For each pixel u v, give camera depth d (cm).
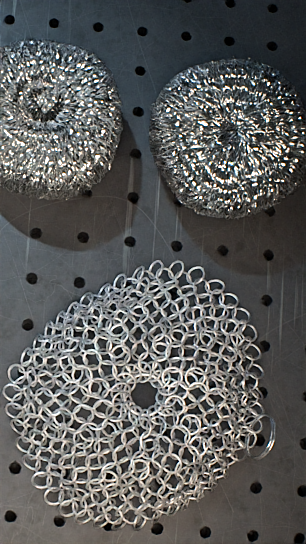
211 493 52.1
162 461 49.6
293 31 56.6
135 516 52.0
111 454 52.5
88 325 53.7
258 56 56.3
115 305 53.9
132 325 53.7
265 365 53.2
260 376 52.2
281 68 56.2
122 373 49.8
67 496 52.2
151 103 55.9
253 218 54.6
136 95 55.9
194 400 49.9
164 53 56.4
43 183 51.7
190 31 56.6
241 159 50.7
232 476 52.2
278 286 54.0
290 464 52.3
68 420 54.1
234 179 50.8
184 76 51.3
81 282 55.2
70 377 54.5
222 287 54.0
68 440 50.3
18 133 51.2
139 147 55.4
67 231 54.6
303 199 54.8
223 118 50.8
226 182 50.8
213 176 50.9
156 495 49.8
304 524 51.7
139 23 56.7
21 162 51.4
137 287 52.9
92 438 49.5
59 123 51.3
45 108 51.1
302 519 51.8
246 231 54.5
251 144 50.7
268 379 53.1
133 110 56.2
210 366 50.2
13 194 55.0
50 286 54.1
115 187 55.0
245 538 51.7
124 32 56.6
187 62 56.3
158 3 56.9
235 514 51.9
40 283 54.2
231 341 53.5
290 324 53.6
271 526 51.8
